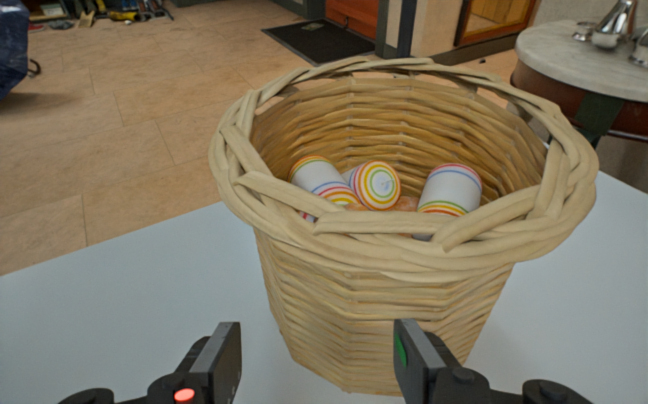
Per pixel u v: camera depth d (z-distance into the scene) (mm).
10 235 1645
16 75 2406
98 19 4232
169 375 94
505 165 315
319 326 275
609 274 410
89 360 352
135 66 3123
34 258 1539
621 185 522
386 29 2955
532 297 390
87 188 1884
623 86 612
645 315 372
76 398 86
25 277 430
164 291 409
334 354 286
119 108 2546
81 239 1613
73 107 2576
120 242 467
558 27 839
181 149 2132
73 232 1647
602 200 500
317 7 3941
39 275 431
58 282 423
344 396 321
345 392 324
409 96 360
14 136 2295
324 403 317
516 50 779
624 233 454
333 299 240
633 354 343
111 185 1897
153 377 338
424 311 233
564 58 703
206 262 438
